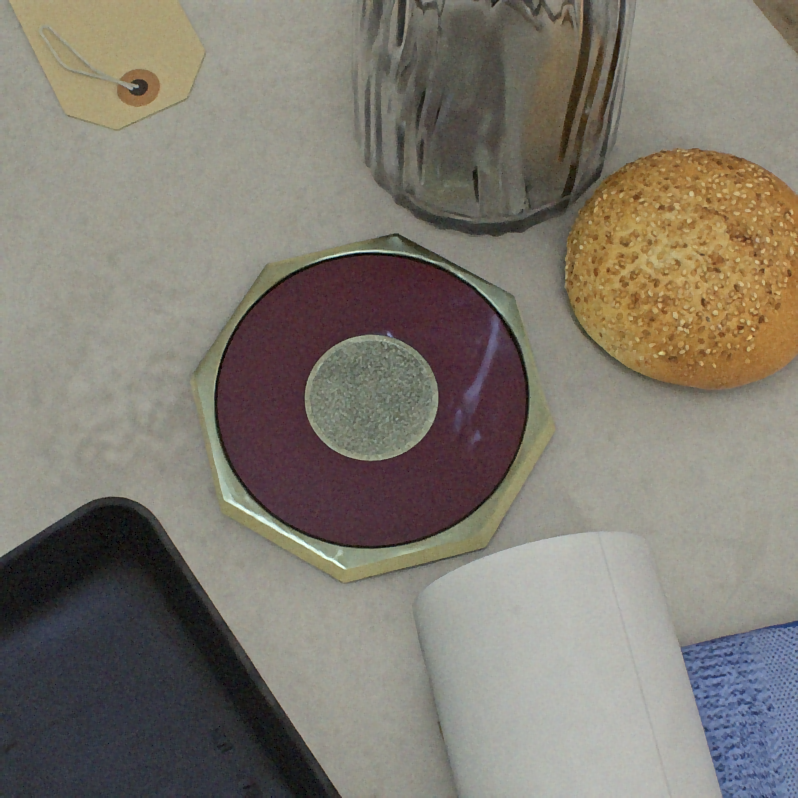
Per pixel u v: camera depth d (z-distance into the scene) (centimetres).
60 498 58.8
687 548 57.9
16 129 63.1
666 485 58.6
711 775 49.5
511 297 59.8
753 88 63.2
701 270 57.1
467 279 60.0
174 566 54.7
